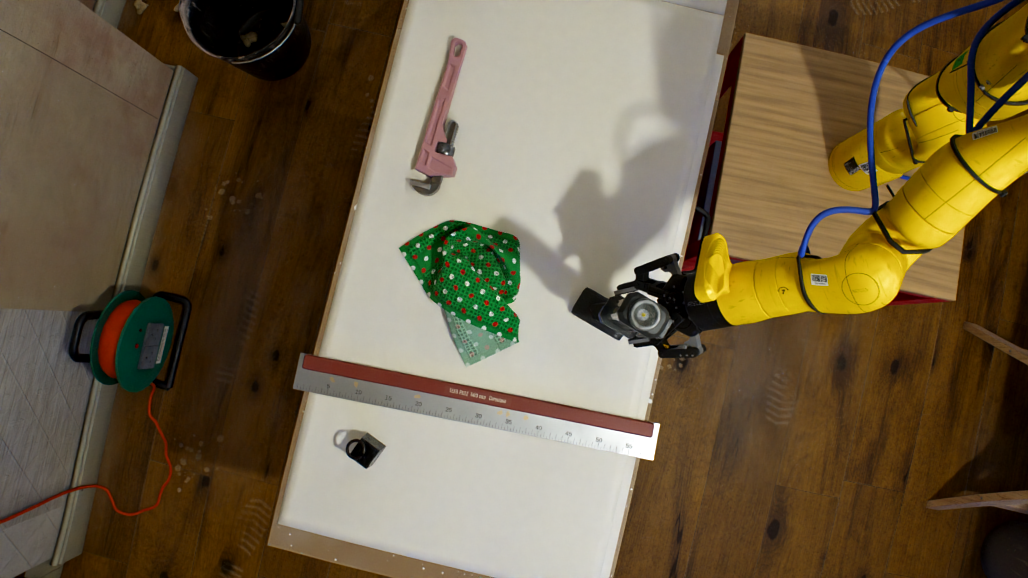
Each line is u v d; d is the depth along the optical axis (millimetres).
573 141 1142
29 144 1342
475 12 1158
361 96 1904
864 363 1853
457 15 1157
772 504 1828
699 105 1146
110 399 1827
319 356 1118
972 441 1837
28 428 1527
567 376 1116
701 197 1675
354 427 1111
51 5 1313
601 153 1141
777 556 1818
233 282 1870
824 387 1849
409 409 1112
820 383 1849
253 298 1867
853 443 1838
